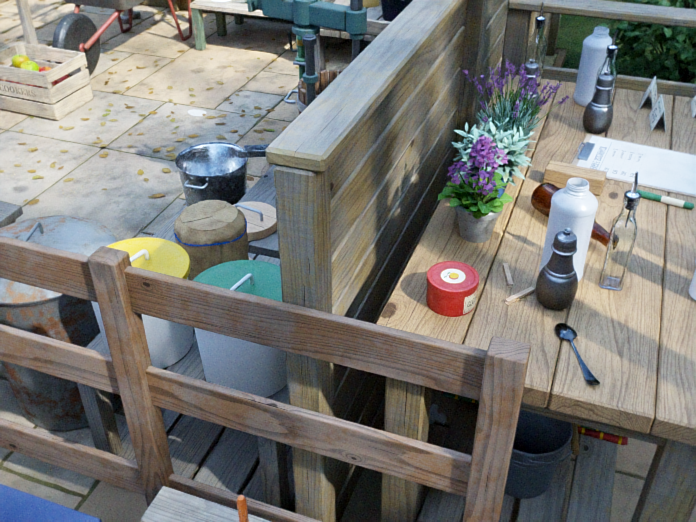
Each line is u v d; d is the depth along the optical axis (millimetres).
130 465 1690
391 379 1497
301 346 1279
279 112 4148
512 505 1763
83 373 1553
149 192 3455
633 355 1375
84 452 1725
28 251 1399
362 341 1222
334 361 1270
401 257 2092
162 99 4301
